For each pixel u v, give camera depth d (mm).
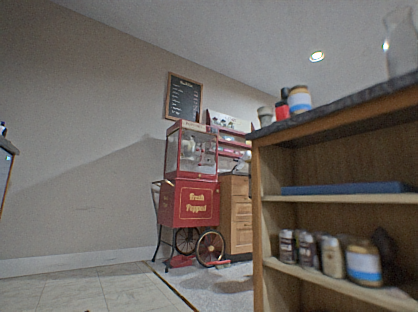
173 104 2550
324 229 921
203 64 2891
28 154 1740
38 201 1727
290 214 1027
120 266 1872
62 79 1962
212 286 1483
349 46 2496
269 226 936
